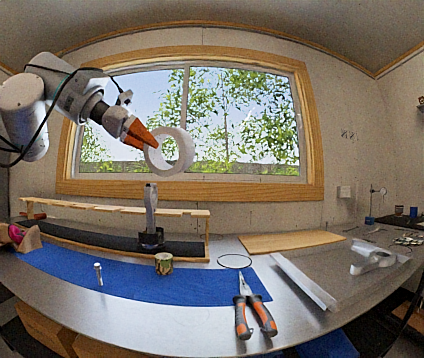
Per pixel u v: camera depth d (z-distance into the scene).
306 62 0.900
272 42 0.900
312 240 0.604
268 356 0.517
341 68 0.911
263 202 0.860
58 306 0.176
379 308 0.513
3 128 0.163
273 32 0.891
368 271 0.268
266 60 0.877
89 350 0.328
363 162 0.884
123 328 0.183
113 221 0.842
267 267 0.437
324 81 0.898
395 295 0.519
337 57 0.895
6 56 0.492
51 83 0.182
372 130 0.897
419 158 0.584
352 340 0.400
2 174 0.730
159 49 0.861
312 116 0.864
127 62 0.877
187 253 0.523
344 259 0.382
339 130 0.886
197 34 0.890
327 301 0.198
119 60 0.855
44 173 0.840
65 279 0.269
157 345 0.162
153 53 0.859
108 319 0.195
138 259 0.477
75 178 0.884
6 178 0.780
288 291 0.298
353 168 0.880
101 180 0.846
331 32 0.707
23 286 0.172
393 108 0.799
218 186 0.839
